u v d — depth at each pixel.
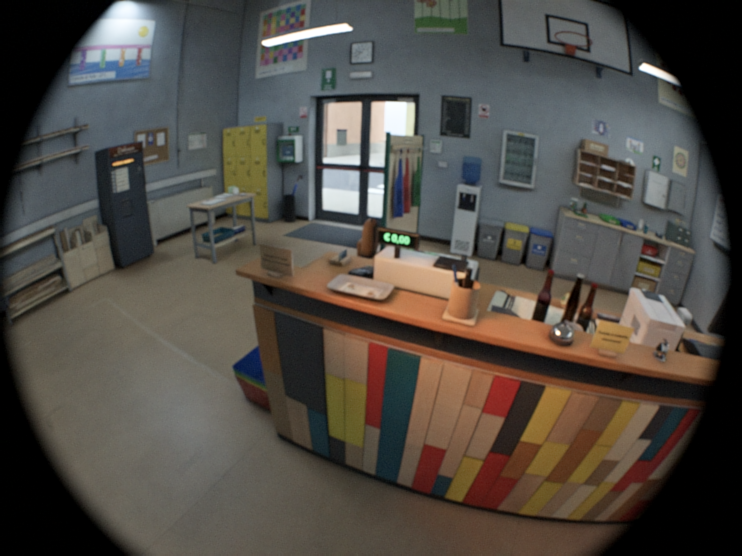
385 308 0.986
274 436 1.711
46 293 2.671
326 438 1.477
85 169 3.203
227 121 5.567
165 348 2.343
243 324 2.781
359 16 4.081
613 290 3.592
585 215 3.501
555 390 0.890
